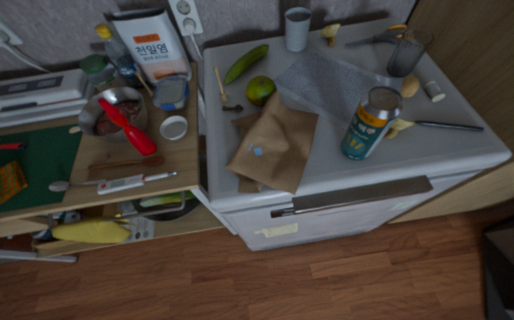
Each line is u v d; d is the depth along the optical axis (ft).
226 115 1.917
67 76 2.327
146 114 2.126
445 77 1.934
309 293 3.654
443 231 3.946
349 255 3.878
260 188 1.538
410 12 2.613
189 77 2.459
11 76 2.592
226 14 2.328
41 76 2.357
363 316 3.455
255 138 1.621
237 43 2.626
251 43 2.377
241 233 2.458
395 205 2.367
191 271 3.955
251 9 2.321
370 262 3.800
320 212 2.137
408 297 3.528
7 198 1.931
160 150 2.078
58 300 3.911
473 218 4.013
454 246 3.822
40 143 2.223
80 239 2.097
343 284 3.677
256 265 3.920
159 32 2.002
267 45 2.203
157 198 3.165
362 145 1.407
